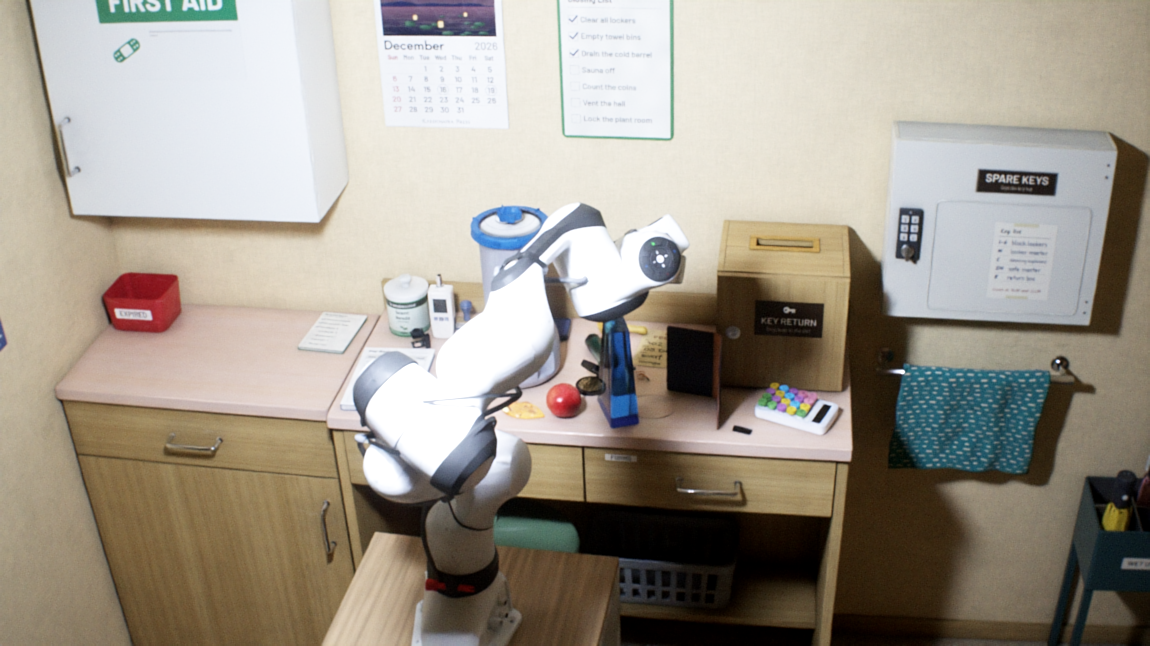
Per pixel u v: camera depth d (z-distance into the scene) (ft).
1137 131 8.003
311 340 9.206
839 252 8.251
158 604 9.750
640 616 9.707
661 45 8.236
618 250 6.791
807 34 8.065
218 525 9.221
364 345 9.214
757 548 10.039
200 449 8.726
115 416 8.879
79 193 8.672
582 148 8.686
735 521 9.835
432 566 7.011
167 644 9.964
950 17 7.860
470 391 5.691
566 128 8.616
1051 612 9.990
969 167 7.979
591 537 9.856
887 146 8.341
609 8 8.169
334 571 9.252
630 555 10.142
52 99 8.344
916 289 8.446
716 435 8.000
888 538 9.863
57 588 8.919
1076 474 9.326
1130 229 8.334
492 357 5.693
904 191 8.128
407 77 8.613
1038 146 7.851
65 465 9.018
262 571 9.375
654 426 8.106
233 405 8.602
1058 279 8.246
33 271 8.506
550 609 7.415
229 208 8.543
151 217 9.477
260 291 9.643
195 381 8.830
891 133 8.270
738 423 8.101
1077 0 7.667
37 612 8.644
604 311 6.513
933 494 9.602
